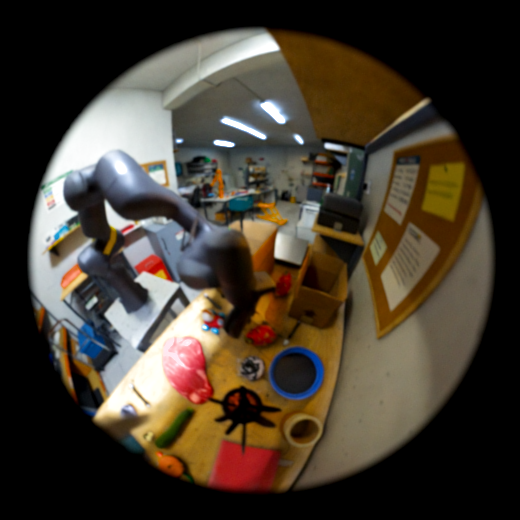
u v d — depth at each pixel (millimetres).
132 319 409
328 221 600
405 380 83
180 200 263
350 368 278
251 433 172
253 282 289
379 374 154
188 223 297
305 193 5508
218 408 230
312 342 421
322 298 369
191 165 4254
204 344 407
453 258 66
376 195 428
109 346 667
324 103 192
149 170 1113
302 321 489
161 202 217
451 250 71
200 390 260
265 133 3325
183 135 2505
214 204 5781
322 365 322
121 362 688
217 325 444
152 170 1151
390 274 261
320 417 198
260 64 339
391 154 252
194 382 277
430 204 117
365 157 476
